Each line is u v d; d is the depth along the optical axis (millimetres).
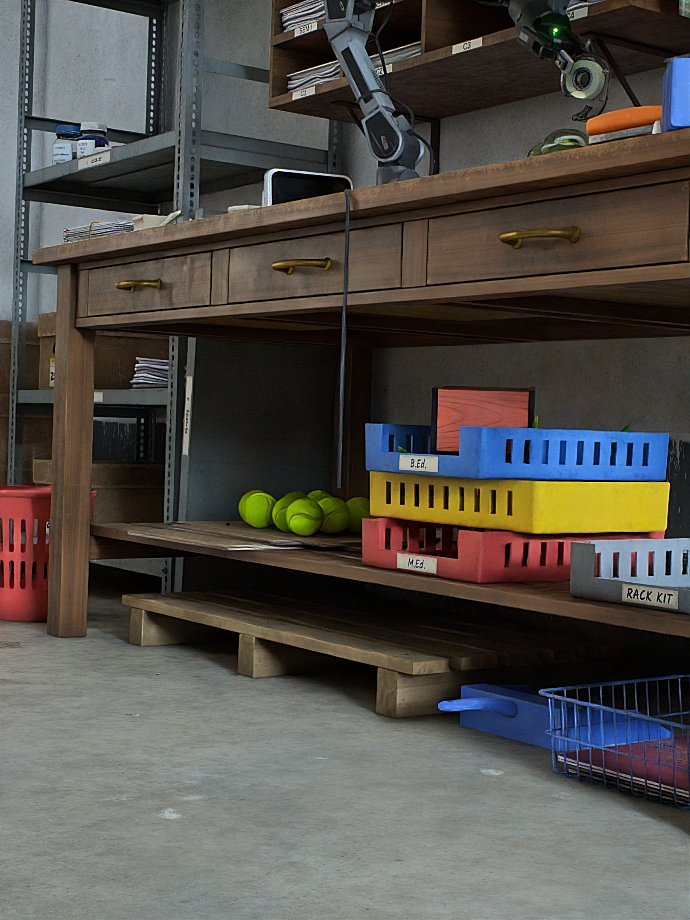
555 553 2124
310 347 3359
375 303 2114
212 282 2481
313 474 3394
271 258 2334
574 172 1727
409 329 2637
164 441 4188
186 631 2895
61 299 2922
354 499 2705
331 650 2343
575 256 1790
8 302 4831
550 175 1759
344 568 2259
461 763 1927
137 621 2853
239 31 3895
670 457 2678
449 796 1751
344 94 3011
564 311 2147
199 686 2428
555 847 1549
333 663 2622
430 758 1951
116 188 4127
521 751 2013
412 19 2918
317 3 3045
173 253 2587
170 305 2593
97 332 3701
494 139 3076
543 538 2109
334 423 3342
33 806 1643
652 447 2231
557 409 2914
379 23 2954
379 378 3383
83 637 2931
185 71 3235
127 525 2967
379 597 3370
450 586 2057
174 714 2188
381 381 3376
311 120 3619
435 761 1934
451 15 2774
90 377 2927
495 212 1908
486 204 1923
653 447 2232
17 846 1488
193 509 3219
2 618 3136
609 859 1512
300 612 2744
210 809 1655
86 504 2932
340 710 2262
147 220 2693
